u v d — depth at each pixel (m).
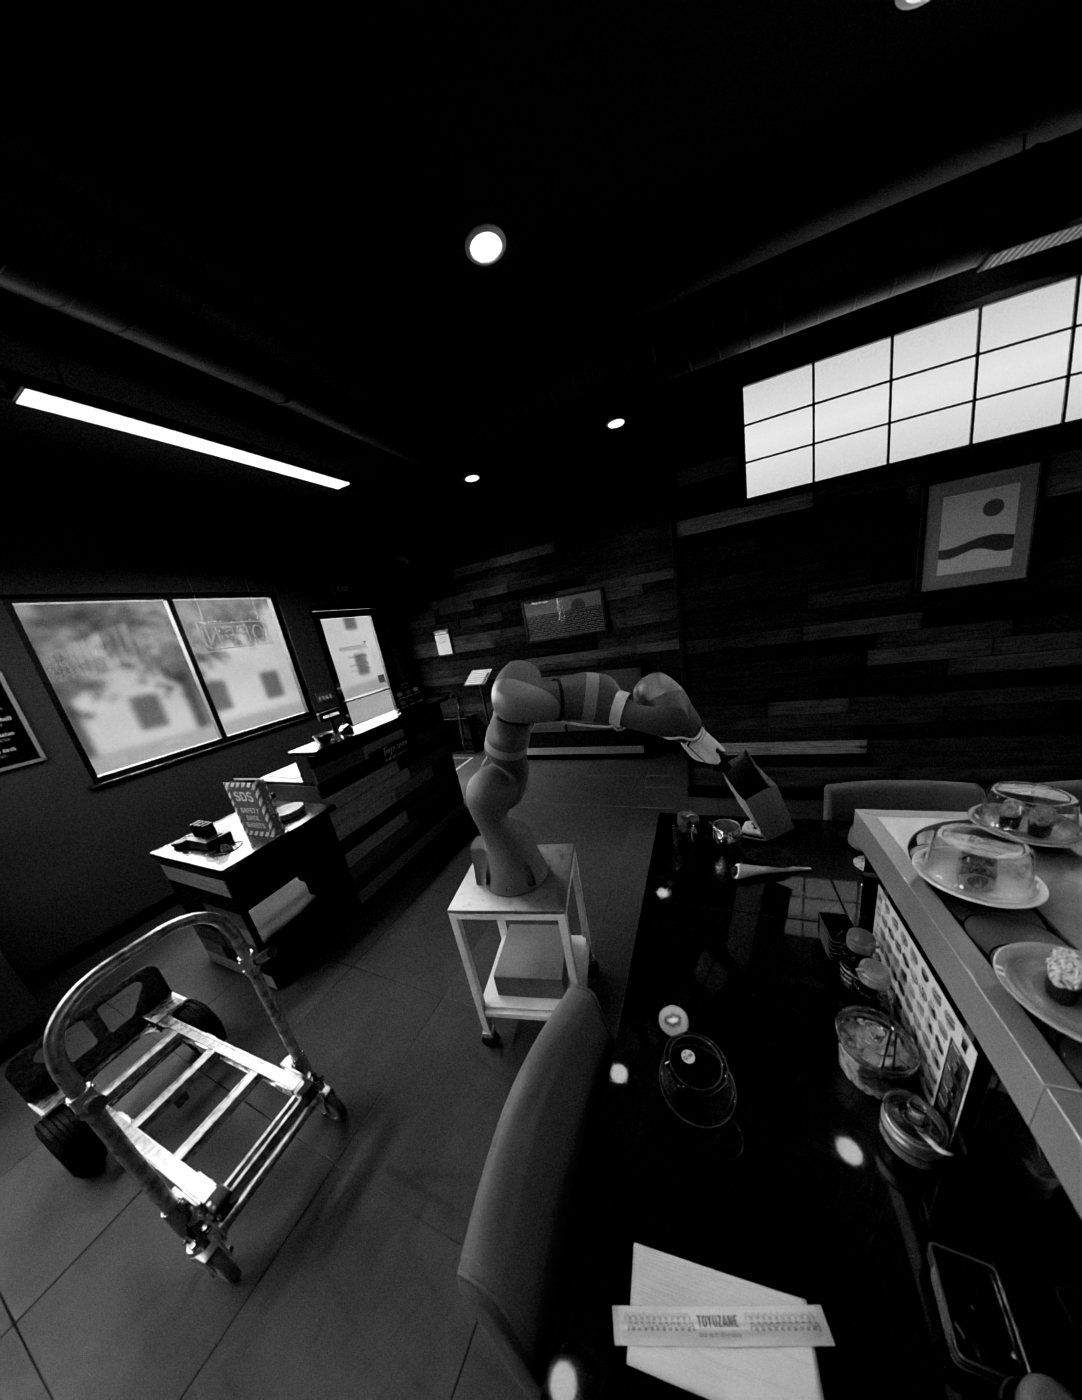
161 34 0.742
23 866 2.130
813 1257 0.459
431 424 2.153
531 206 1.260
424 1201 1.061
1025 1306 0.383
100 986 2.079
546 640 4.328
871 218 1.355
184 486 2.686
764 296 1.523
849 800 1.314
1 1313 0.922
